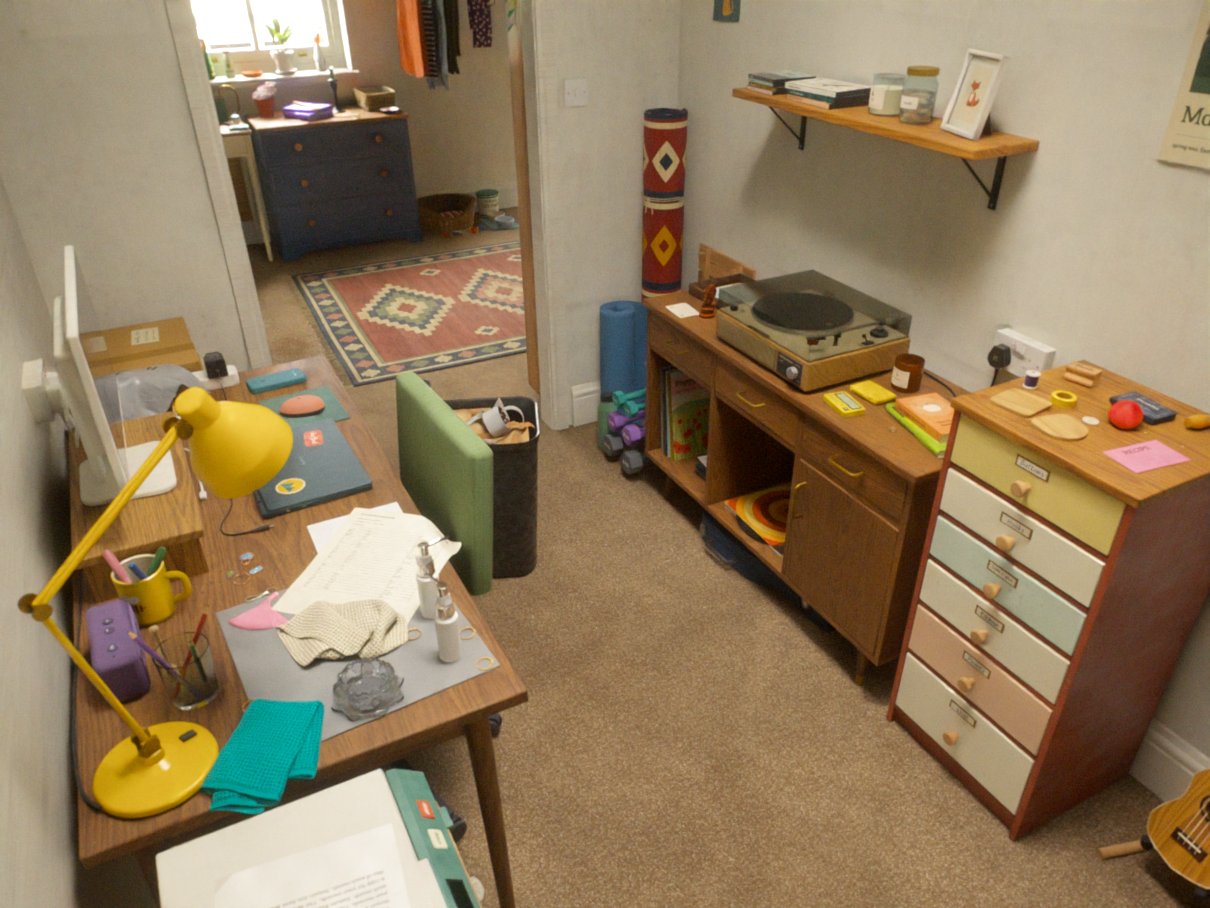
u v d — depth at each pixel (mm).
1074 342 2012
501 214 6071
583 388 3552
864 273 2554
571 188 3142
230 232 2672
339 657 1434
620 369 3387
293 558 1660
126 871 1533
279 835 1119
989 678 1925
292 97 5365
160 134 2486
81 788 1217
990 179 2101
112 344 2495
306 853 1097
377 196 5416
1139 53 1730
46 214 2448
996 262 2144
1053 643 1753
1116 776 2104
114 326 2658
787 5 2560
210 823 1282
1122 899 1873
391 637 1468
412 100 5694
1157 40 1695
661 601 2689
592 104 3035
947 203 2230
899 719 2275
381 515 1776
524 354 4202
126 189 2509
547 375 3481
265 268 5237
